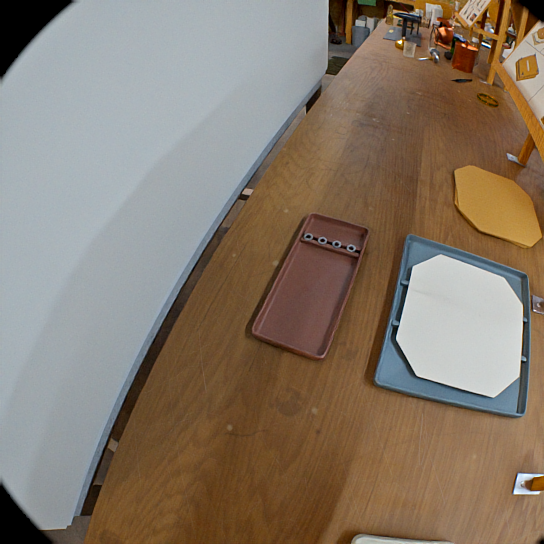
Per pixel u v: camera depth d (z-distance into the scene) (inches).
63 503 9.74
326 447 12.17
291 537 9.99
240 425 12.76
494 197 19.45
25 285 7.90
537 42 11.79
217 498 10.95
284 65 22.52
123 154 10.99
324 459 11.89
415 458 11.62
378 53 36.54
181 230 17.18
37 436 8.67
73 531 31.08
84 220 10.10
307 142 23.01
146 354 17.67
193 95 13.81
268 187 20.31
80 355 11.33
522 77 13.44
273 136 26.28
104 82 8.35
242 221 18.79
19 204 6.89
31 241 7.80
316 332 14.84
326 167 21.29
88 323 11.59
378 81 30.09
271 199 19.70
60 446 10.08
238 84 17.38
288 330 14.93
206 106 15.27
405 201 19.45
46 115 6.63
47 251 8.64
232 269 17.00
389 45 39.71
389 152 22.31
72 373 10.91
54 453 9.64
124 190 11.82
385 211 18.98
